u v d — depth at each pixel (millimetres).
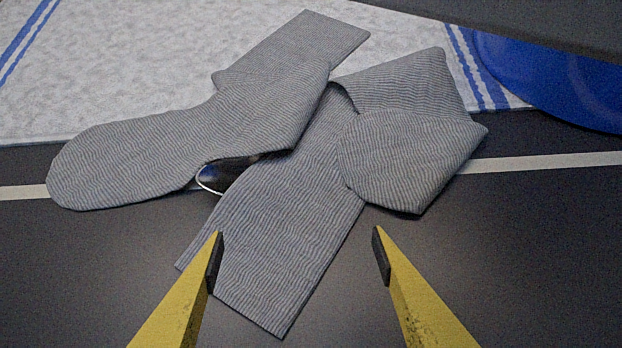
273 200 257
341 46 360
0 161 302
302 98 292
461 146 271
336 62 347
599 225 247
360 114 292
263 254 240
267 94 306
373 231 185
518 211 256
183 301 138
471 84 327
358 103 301
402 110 299
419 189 256
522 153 285
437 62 306
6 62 376
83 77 355
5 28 414
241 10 413
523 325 212
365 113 291
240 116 296
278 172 268
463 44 361
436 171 261
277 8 412
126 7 428
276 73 336
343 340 212
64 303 230
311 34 374
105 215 267
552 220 251
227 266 237
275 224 250
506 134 297
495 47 315
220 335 216
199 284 146
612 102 267
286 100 293
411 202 252
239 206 249
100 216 267
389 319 218
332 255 240
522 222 251
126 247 252
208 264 160
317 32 376
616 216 250
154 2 431
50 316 226
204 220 262
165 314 132
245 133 286
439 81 305
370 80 303
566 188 265
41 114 327
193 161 287
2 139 311
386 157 273
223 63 358
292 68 344
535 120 305
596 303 218
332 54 354
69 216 268
